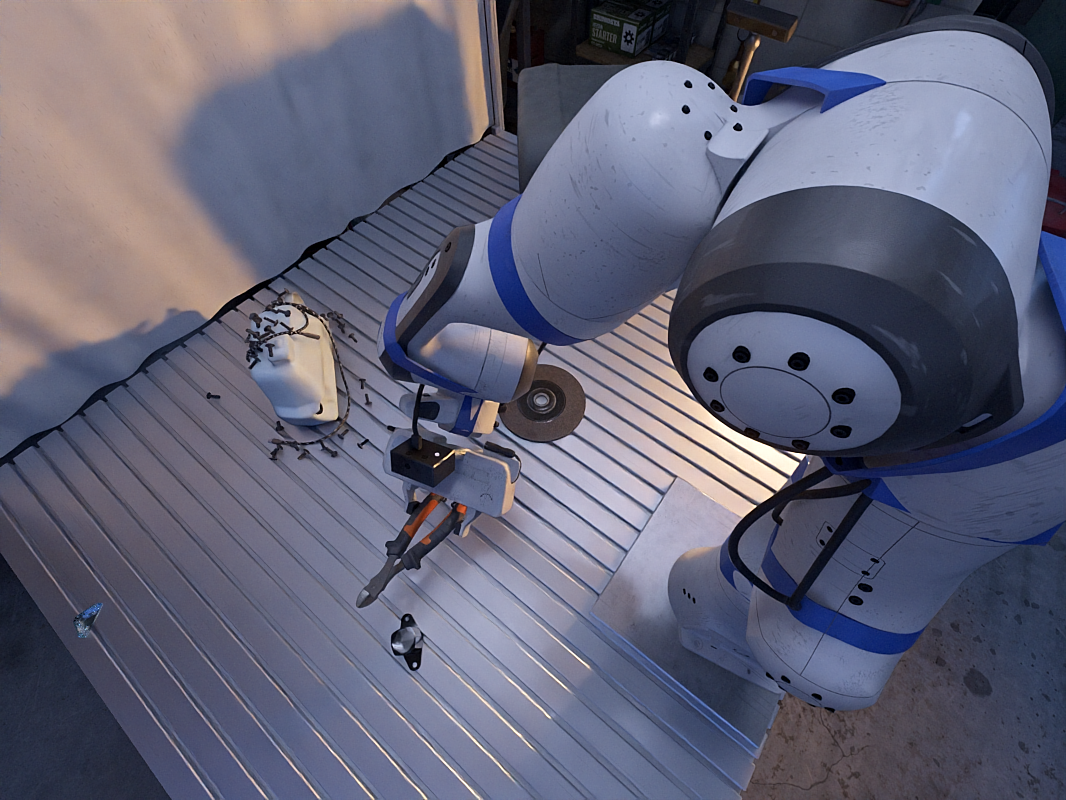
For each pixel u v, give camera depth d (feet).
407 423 2.794
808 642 1.063
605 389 2.935
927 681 4.213
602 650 2.184
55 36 1.981
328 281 3.389
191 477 2.602
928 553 0.799
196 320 3.117
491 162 4.165
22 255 2.280
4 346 2.405
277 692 2.084
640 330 3.201
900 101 0.470
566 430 2.754
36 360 2.551
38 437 5.363
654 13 6.818
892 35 0.616
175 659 2.145
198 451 2.684
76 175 2.264
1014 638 4.402
